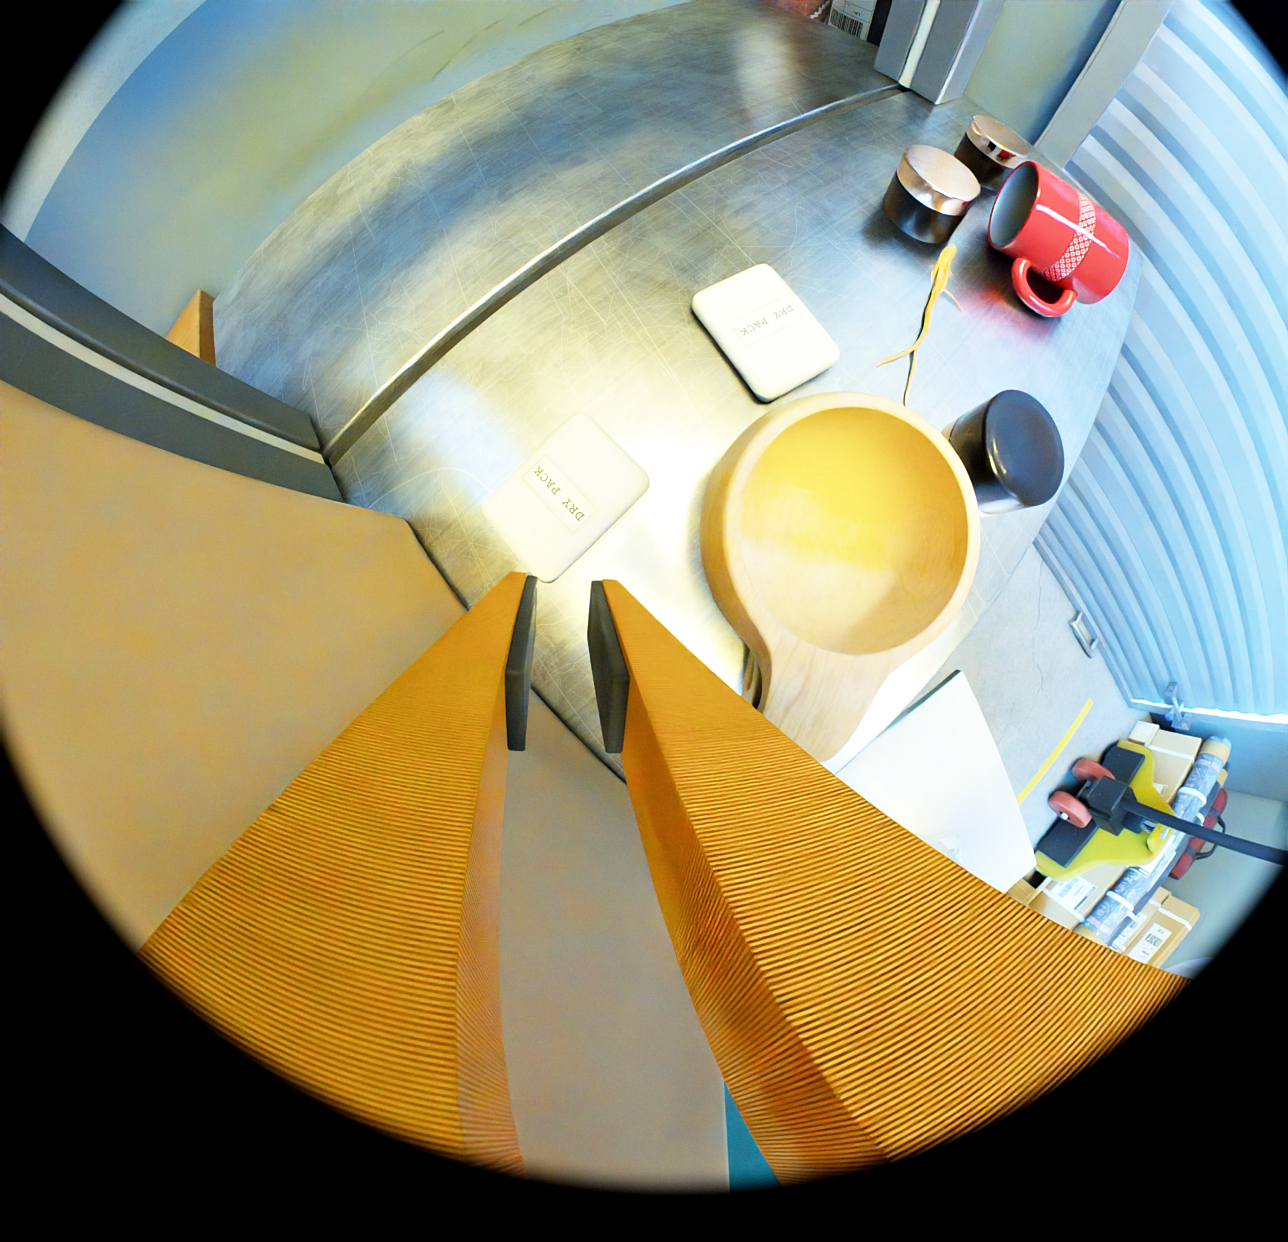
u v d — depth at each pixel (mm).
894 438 161
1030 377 223
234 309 270
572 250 261
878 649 134
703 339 233
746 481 136
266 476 153
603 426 223
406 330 244
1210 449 350
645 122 285
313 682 82
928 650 190
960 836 259
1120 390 501
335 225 280
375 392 234
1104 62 164
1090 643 868
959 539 138
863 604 173
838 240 248
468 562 208
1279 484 204
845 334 231
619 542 209
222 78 133
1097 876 432
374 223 274
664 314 237
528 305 243
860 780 285
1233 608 347
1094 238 172
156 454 64
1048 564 926
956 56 229
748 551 184
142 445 59
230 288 280
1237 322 216
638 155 273
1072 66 234
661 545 208
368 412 237
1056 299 238
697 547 207
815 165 267
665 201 259
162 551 55
